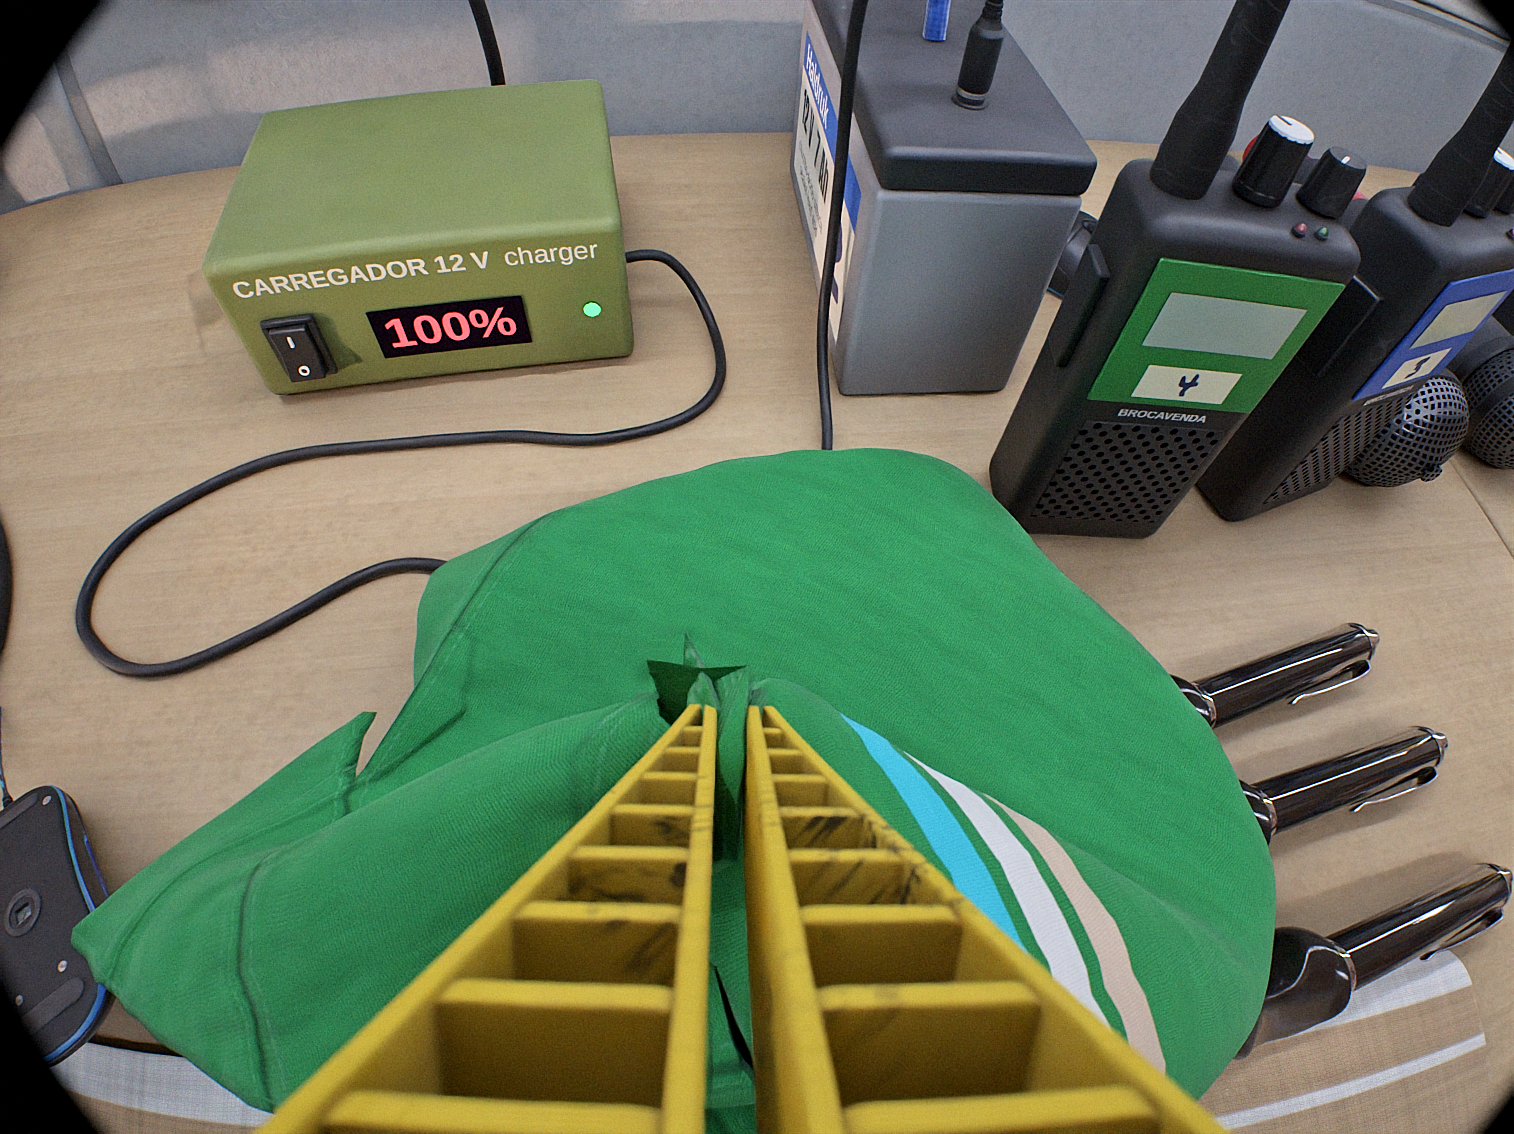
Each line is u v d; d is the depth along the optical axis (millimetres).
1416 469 256
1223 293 169
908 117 214
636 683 178
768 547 184
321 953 108
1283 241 160
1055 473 225
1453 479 292
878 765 122
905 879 60
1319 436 225
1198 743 175
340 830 119
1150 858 160
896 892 61
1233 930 145
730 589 180
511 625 179
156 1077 149
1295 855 205
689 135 373
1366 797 204
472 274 237
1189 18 359
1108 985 112
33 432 246
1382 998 181
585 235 234
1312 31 368
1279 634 244
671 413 273
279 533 233
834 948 50
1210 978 126
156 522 231
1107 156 399
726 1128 117
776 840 63
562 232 232
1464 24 362
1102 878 126
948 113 218
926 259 235
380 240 222
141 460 244
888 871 60
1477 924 196
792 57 356
